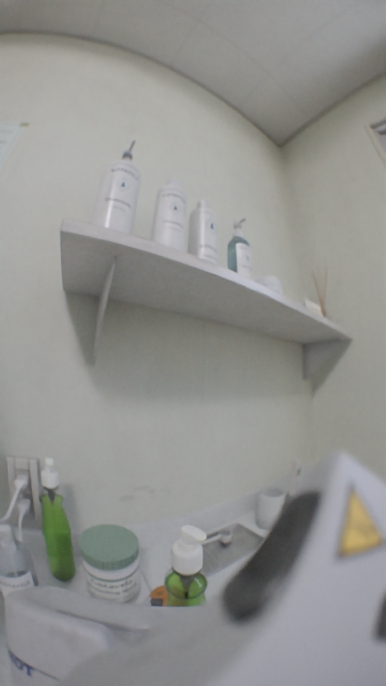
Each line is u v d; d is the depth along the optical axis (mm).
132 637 55
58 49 368
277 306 484
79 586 258
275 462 724
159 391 521
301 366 865
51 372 392
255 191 845
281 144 1088
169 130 627
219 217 697
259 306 493
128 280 387
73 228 244
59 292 415
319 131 838
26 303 371
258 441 684
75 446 400
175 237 395
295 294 899
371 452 614
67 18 294
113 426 452
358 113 599
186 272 359
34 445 351
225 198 728
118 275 367
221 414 612
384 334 626
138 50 571
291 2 271
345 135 700
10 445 320
